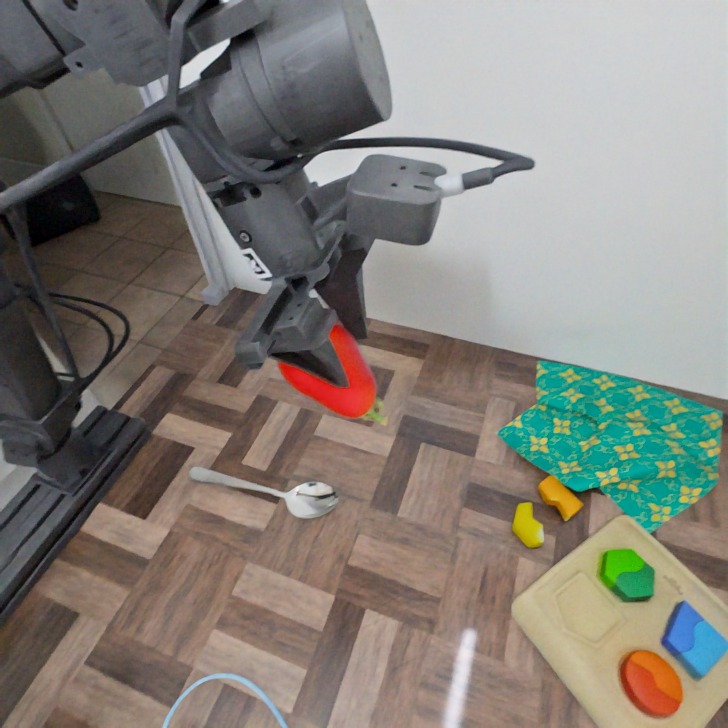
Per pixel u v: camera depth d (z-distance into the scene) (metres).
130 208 2.682
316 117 0.213
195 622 0.514
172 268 2.287
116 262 2.334
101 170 2.670
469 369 0.743
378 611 0.515
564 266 0.625
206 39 0.200
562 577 0.516
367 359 0.764
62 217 2.447
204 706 0.463
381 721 0.451
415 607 0.516
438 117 0.544
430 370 0.744
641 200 0.532
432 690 0.466
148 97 0.628
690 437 0.646
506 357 0.757
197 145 0.230
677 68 0.438
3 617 0.514
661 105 0.462
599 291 0.633
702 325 0.616
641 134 0.486
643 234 0.558
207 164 0.237
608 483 0.578
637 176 0.515
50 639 0.507
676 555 0.544
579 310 0.666
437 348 0.775
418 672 0.476
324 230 0.277
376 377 0.738
